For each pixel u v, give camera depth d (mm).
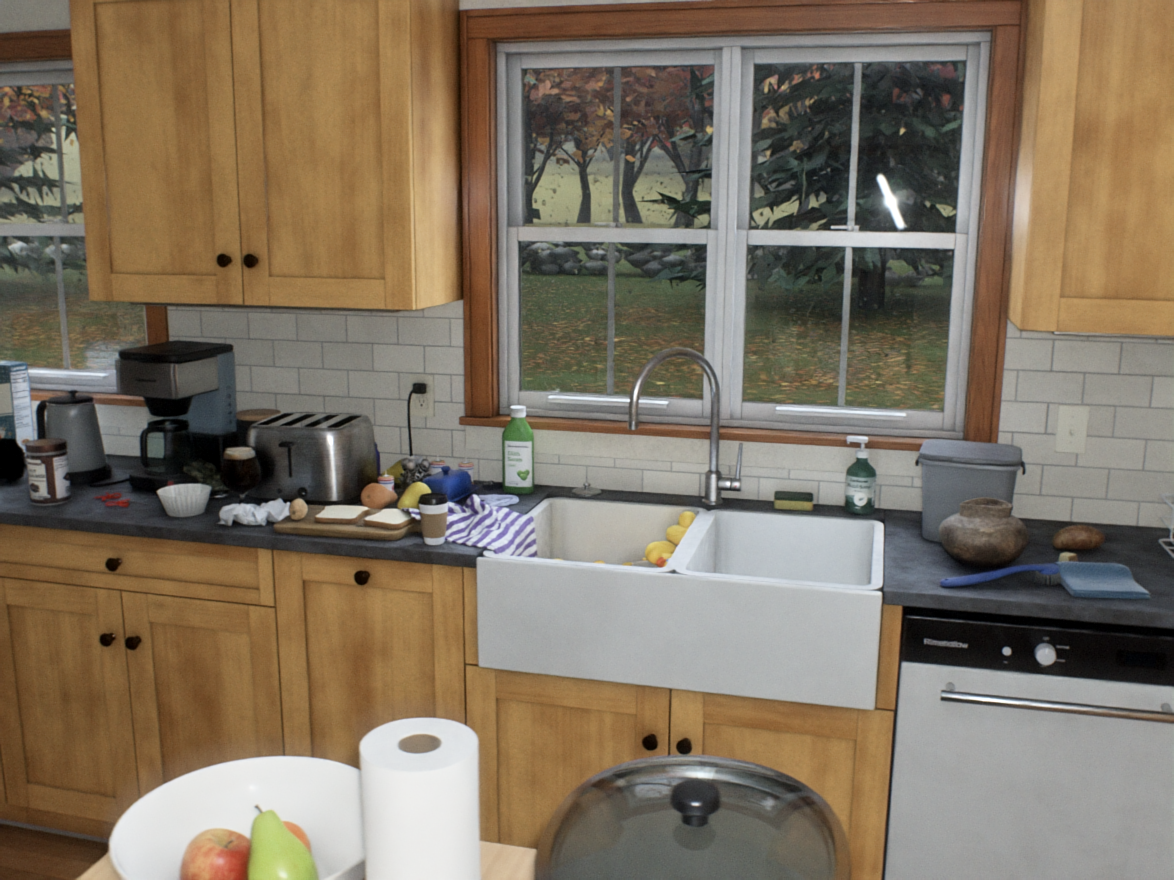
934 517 2516
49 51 3127
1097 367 2616
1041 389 2657
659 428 2891
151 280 2825
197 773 1284
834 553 2741
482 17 2808
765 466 2867
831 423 2862
